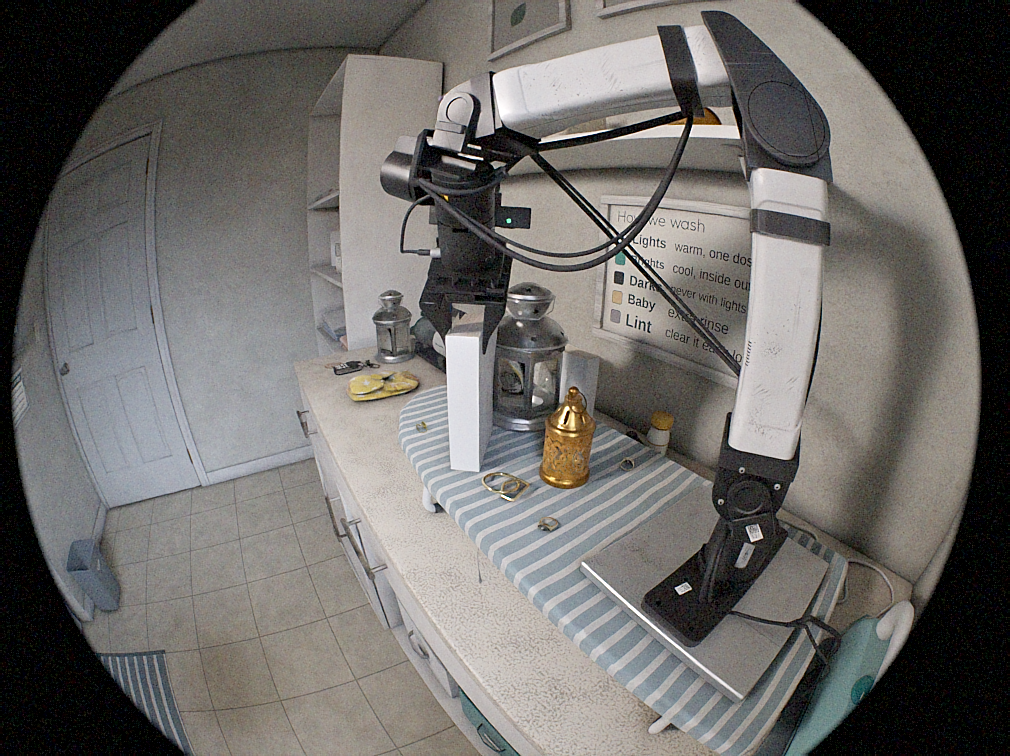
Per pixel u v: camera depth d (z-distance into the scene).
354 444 0.740
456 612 0.406
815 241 0.169
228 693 0.748
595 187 0.758
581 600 0.307
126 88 0.669
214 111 1.179
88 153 0.705
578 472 0.466
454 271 0.388
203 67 0.986
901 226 0.267
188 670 0.755
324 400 0.914
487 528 0.397
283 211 1.650
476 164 0.304
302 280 1.846
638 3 0.454
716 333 0.610
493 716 0.351
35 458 0.623
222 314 1.636
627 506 0.426
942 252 0.201
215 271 1.540
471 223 0.316
